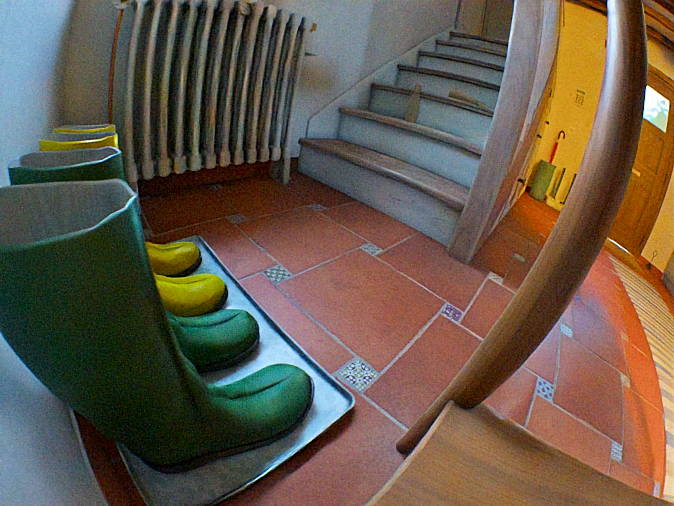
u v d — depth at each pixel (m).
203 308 0.461
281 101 0.984
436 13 1.523
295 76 0.969
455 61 1.448
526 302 0.160
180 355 0.174
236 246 0.715
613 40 0.063
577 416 0.342
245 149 1.012
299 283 0.633
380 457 0.308
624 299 0.847
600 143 0.100
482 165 0.717
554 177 2.376
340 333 0.521
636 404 0.310
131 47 0.473
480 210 0.761
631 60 0.057
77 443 0.139
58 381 0.081
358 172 1.136
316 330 0.517
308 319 0.539
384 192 1.074
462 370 0.223
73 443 0.131
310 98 1.243
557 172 2.332
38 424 0.087
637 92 0.065
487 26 2.226
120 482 0.168
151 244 0.516
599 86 1.577
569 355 0.514
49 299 0.069
